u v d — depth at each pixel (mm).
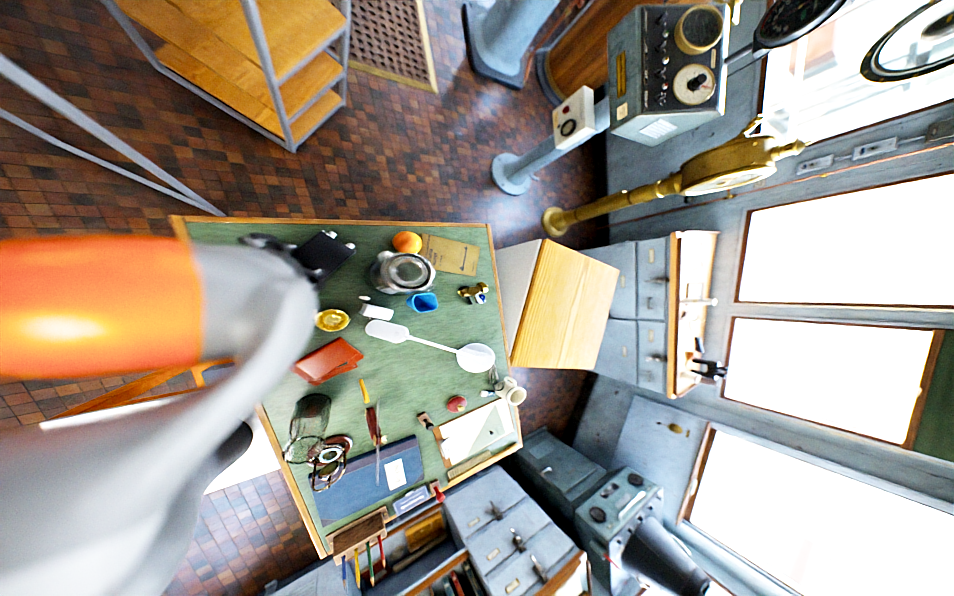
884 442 1232
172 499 427
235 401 166
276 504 1326
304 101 989
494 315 858
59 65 842
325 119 1208
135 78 925
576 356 1247
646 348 1713
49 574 106
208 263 170
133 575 320
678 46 908
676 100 950
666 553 1327
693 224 1814
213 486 645
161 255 154
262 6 744
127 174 927
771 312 1522
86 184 898
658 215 1996
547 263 1064
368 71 1297
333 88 1233
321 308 591
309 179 1228
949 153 1055
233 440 606
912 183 1137
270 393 560
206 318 162
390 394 703
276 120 1092
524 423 2243
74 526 112
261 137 1121
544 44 1849
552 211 2057
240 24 726
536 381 2256
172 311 149
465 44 1545
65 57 846
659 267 1516
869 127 1182
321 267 546
